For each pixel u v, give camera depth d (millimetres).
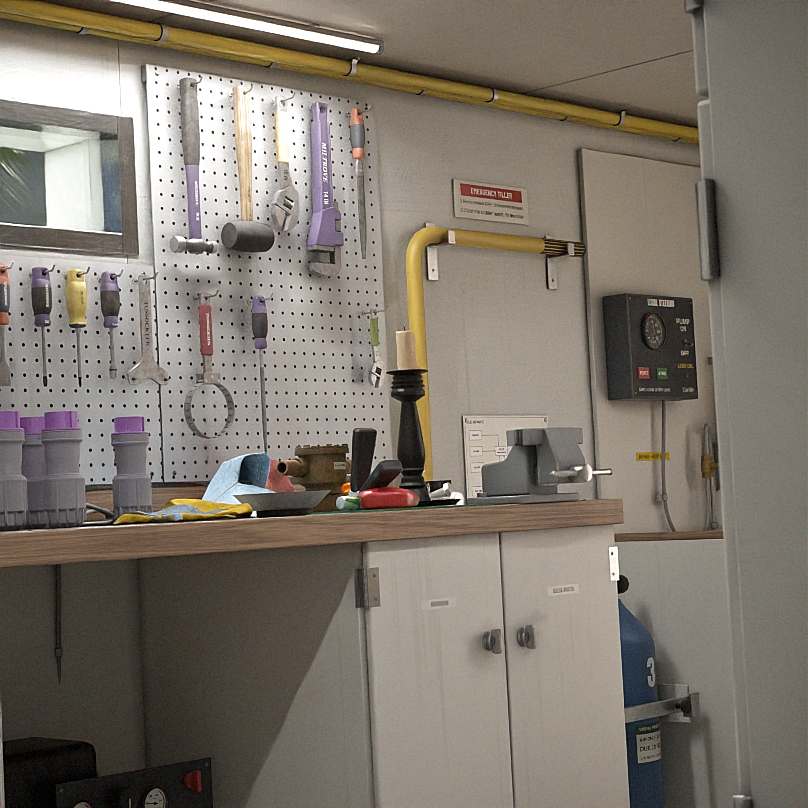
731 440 1090
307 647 2852
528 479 3061
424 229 3706
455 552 2915
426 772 2829
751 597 1079
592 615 3153
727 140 1093
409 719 2811
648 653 3847
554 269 4050
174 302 3251
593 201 4155
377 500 2872
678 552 3947
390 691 2786
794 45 1061
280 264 3442
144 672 3142
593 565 3165
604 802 3137
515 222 3969
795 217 1060
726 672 3859
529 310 3987
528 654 3023
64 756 2764
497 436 3872
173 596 3087
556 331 4048
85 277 3115
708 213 1094
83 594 3074
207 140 3336
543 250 3967
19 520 2468
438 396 3755
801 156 1057
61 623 3038
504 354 3915
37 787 2724
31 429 2632
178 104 3293
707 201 1094
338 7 3233
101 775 3072
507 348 3924
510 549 3011
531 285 3998
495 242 3848
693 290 4412
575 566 3130
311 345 3484
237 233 3295
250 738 2946
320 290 3512
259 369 3384
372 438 2975
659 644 3981
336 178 3566
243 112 3345
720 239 1096
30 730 2978
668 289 4338
